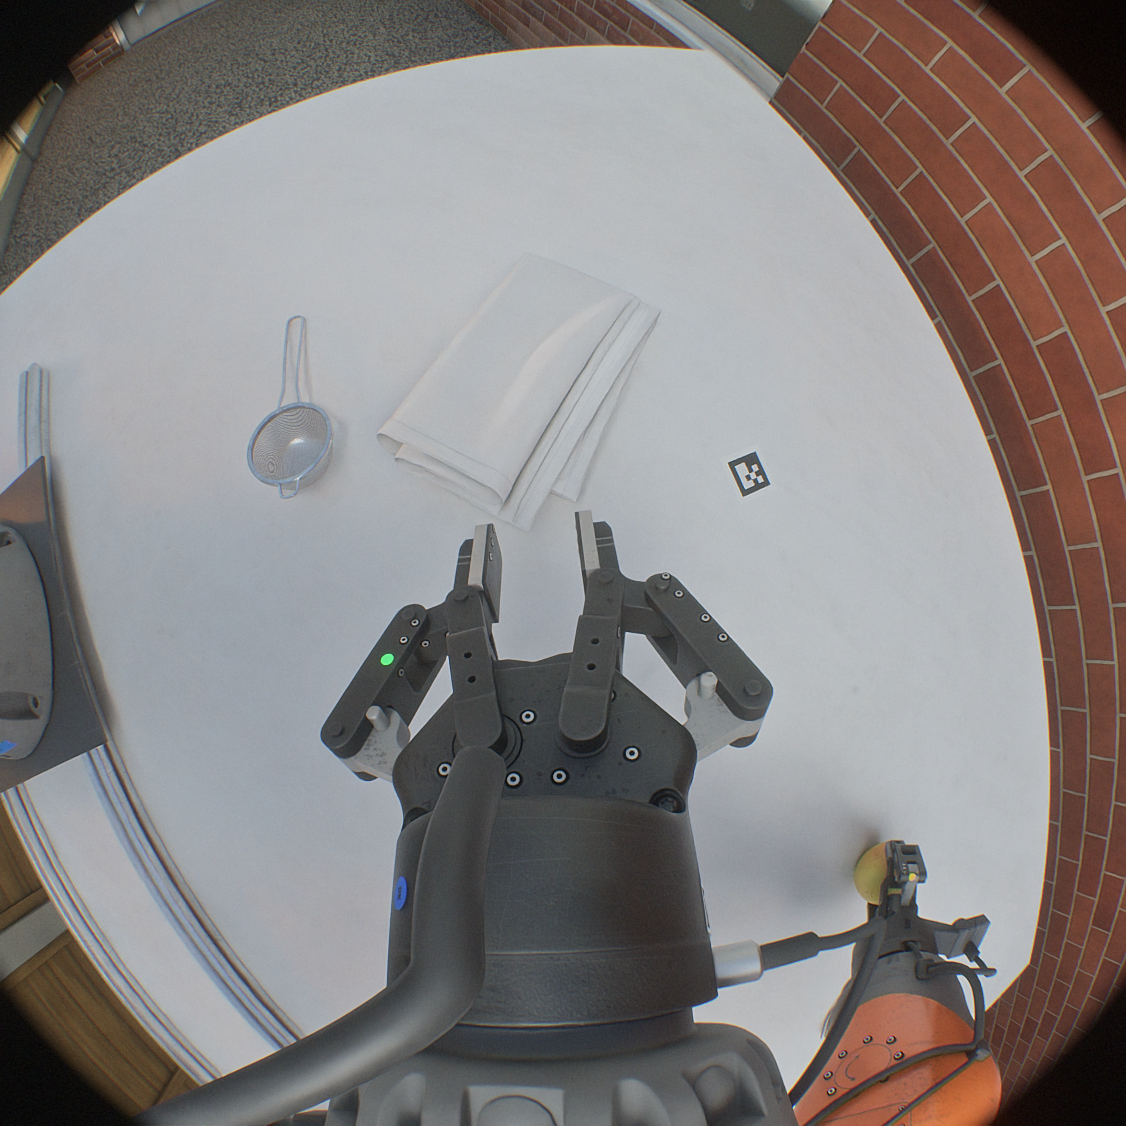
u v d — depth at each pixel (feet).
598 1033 0.193
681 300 1.381
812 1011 1.261
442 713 0.446
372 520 1.203
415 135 1.313
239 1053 0.933
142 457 1.108
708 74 1.567
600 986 0.203
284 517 1.169
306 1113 0.169
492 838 0.273
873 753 1.359
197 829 1.047
